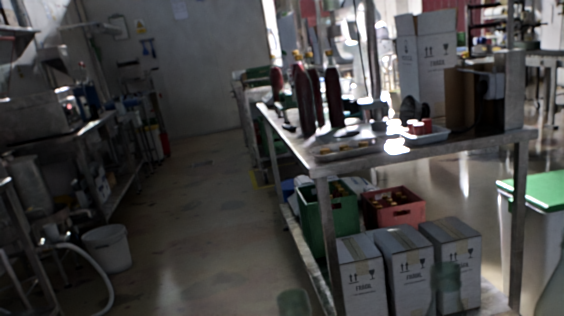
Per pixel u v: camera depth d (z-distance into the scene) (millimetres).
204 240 3697
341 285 1727
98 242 3210
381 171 4739
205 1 7457
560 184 1974
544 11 8253
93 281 3295
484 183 4026
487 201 3643
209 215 4231
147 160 6002
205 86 8019
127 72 7150
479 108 1745
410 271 1837
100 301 3000
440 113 1956
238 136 7665
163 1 7334
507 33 1510
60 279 3412
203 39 7695
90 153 3689
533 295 2047
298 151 1731
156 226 4168
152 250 3664
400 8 13797
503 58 1522
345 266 1772
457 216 3452
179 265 3333
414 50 1849
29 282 3446
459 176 4281
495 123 1664
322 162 1538
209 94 8089
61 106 3367
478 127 1711
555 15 7998
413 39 1833
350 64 4408
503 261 2235
